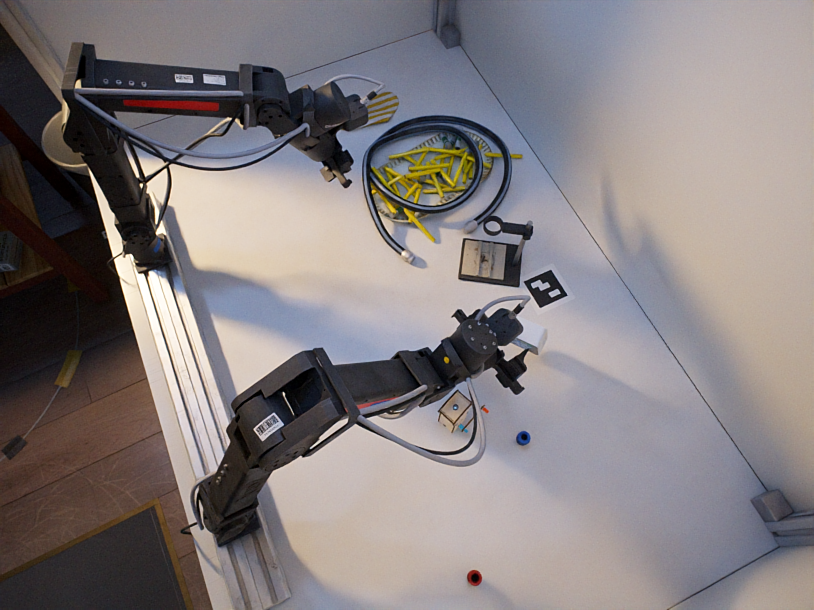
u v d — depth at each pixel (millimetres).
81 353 1919
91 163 847
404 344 1096
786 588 753
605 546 948
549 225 1204
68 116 745
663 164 907
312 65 1381
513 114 1304
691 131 826
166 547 1672
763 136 718
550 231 1198
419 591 922
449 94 1355
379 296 1139
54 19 1042
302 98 859
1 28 2557
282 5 1212
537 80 1155
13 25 986
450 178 1247
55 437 1805
